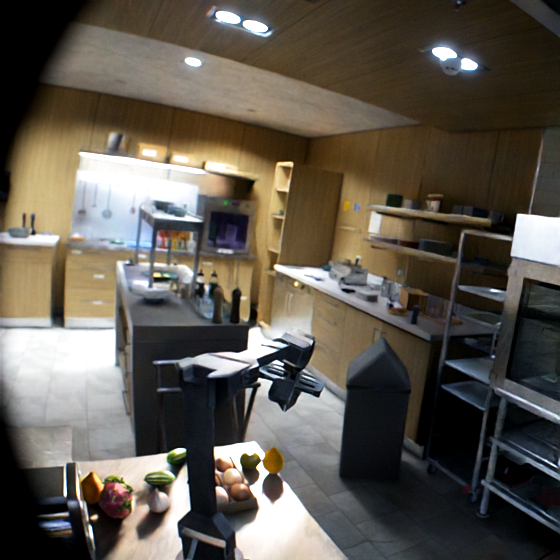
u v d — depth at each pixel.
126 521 0.739
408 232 4.161
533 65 2.057
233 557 0.651
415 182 4.122
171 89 3.627
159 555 0.690
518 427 2.766
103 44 2.327
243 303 5.071
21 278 3.181
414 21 1.748
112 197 4.143
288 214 4.692
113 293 3.936
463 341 2.733
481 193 3.540
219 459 1.012
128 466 0.916
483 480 2.480
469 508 2.547
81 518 0.500
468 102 2.852
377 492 2.520
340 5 1.648
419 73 2.414
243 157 5.201
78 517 0.496
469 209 3.303
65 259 3.867
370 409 2.554
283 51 2.244
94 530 0.673
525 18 1.595
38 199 3.511
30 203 3.450
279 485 1.045
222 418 2.219
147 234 4.533
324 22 1.829
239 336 2.222
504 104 2.772
